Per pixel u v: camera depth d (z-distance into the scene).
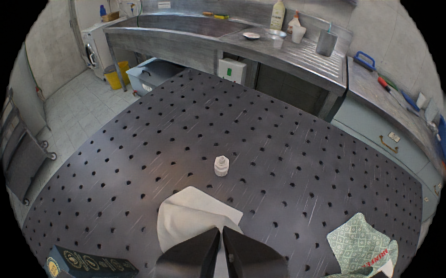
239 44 0.680
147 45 1.063
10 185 0.499
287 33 0.900
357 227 0.251
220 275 0.185
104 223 0.270
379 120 0.501
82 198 0.295
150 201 0.315
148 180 0.345
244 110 0.506
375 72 0.718
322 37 0.666
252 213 0.323
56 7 1.027
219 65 0.807
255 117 0.487
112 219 0.279
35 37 0.988
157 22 1.384
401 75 0.608
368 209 0.303
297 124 0.488
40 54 1.316
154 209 0.305
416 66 0.472
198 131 0.442
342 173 0.372
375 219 0.283
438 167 0.290
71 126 1.463
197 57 0.894
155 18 1.359
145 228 0.288
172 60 1.032
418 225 0.223
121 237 0.259
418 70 0.472
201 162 0.382
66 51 1.812
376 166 0.392
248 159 0.393
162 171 0.362
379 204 0.307
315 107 1.147
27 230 0.171
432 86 0.408
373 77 0.650
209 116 0.481
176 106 0.505
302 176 0.367
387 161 0.397
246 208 0.318
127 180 0.340
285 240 0.276
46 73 1.631
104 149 0.389
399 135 0.459
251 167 0.379
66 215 0.259
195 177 0.357
